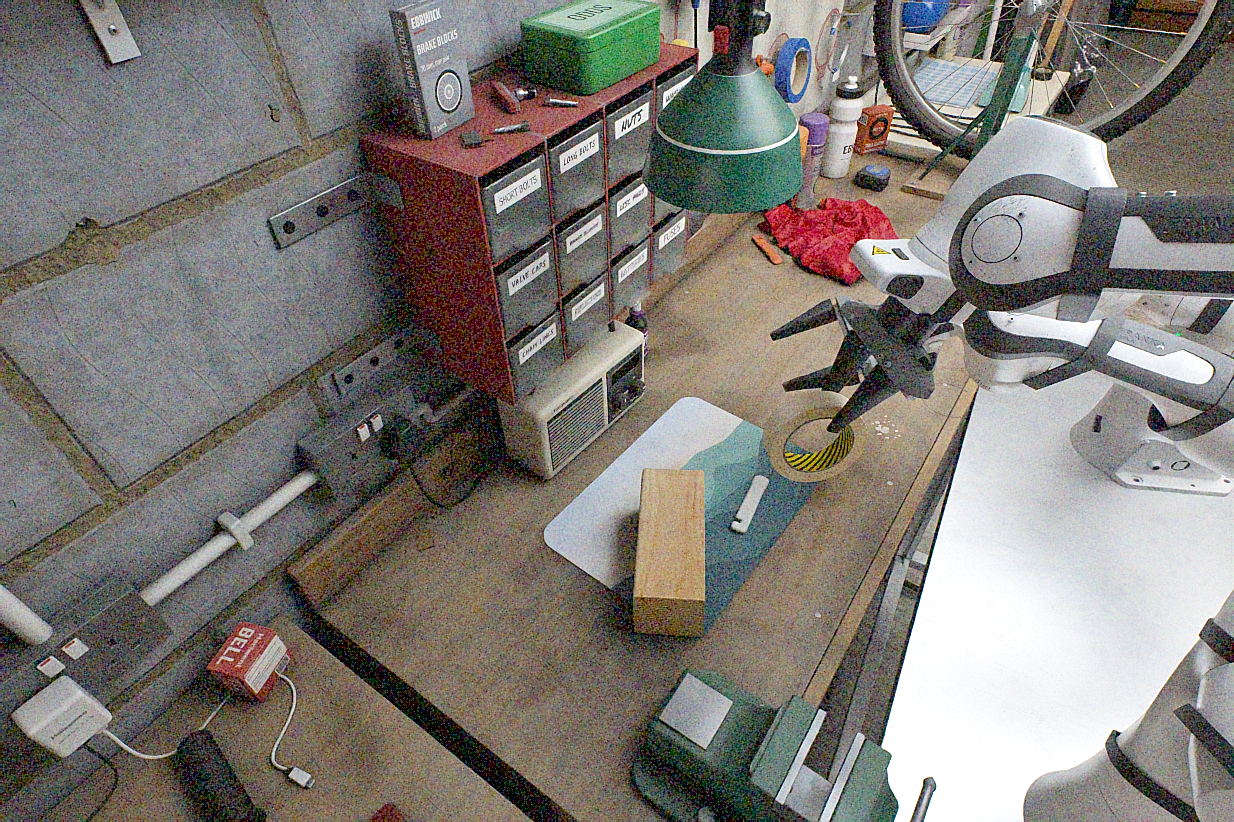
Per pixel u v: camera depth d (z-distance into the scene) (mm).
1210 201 440
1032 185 509
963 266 538
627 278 1062
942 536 1076
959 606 991
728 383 1236
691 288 1449
